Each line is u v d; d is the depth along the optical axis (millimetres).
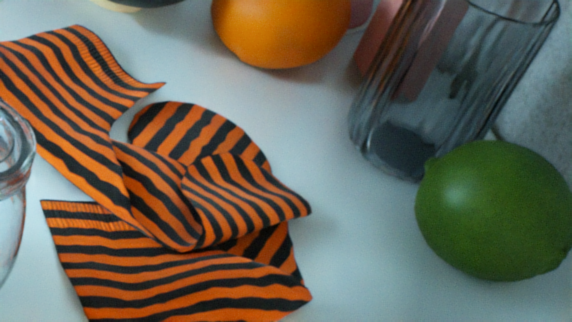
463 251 640
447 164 647
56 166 635
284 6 724
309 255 647
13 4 739
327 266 644
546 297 672
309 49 734
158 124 688
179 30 764
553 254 635
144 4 733
